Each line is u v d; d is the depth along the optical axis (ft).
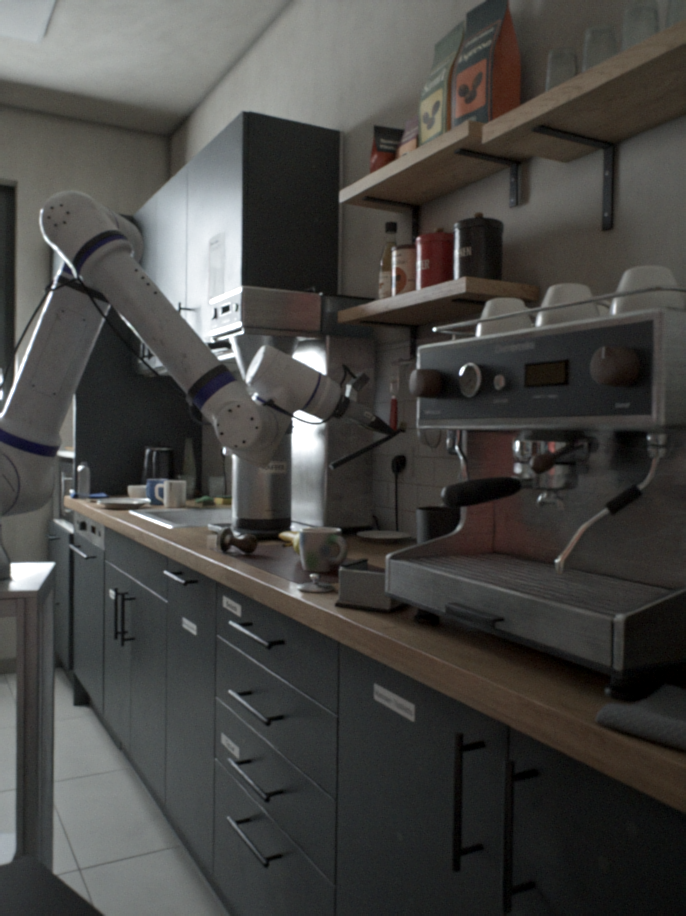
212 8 9.623
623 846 2.602
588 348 3.007
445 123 6.068
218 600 6.023
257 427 5.204
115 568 9.044
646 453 3.375
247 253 7.817
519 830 3.046
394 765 3.832
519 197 5.898
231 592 5.779
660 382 2.730
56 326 5.879
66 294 5.861
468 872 3.323
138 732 8.122
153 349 5.380
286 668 4.933
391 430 6.068
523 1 5.864
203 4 9.537
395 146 6.939
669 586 3.271
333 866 4.382
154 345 5.354
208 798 6.216
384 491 7.513
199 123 12.443
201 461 12.217
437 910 3.518
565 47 5.486
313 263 8.158
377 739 3.972
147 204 10.868
